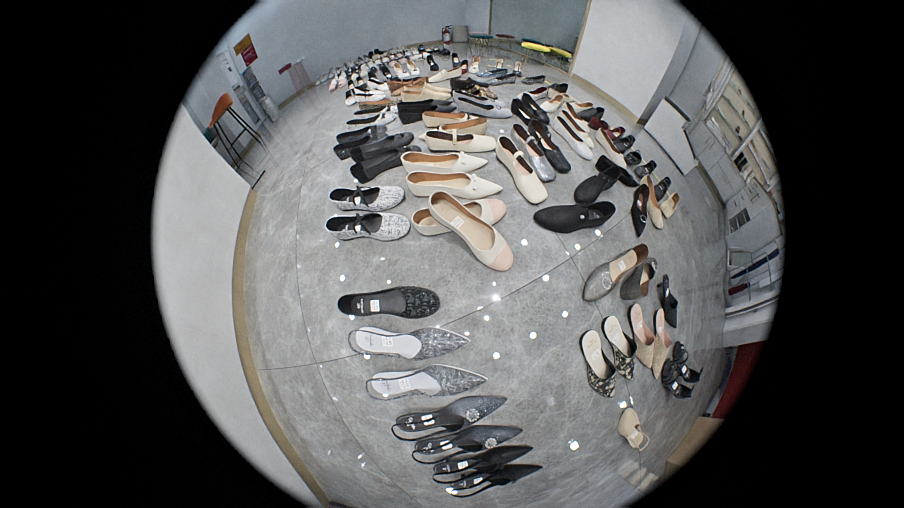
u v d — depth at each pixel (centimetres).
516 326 37.6
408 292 37.4
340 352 33.0
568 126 64.2
